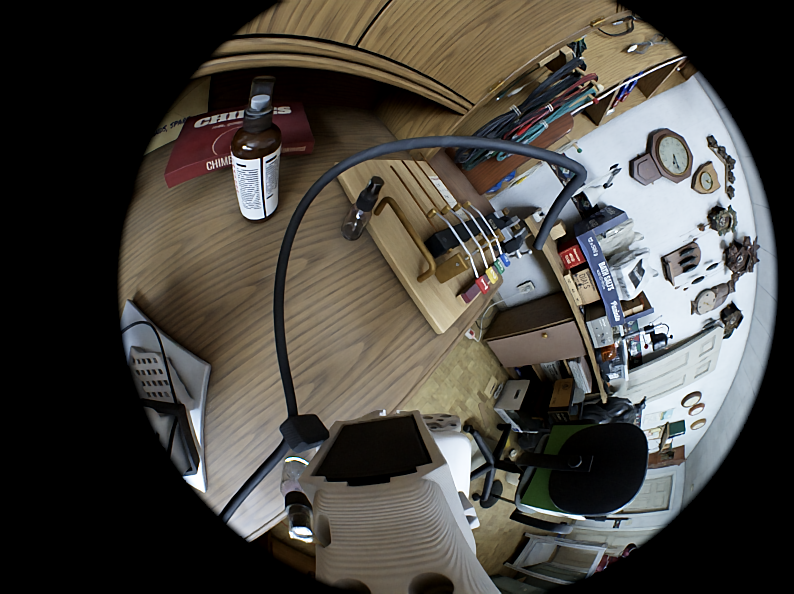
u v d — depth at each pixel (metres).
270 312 0.132
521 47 0.122
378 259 0.239
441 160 0.512
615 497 0.164
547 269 1.188
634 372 0.878
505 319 1.359
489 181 0.536
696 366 0.539
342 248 0.209
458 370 1.075
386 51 0.089
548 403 0.966
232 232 0.116
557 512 0.261
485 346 1.301
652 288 0.772
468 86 0.195
